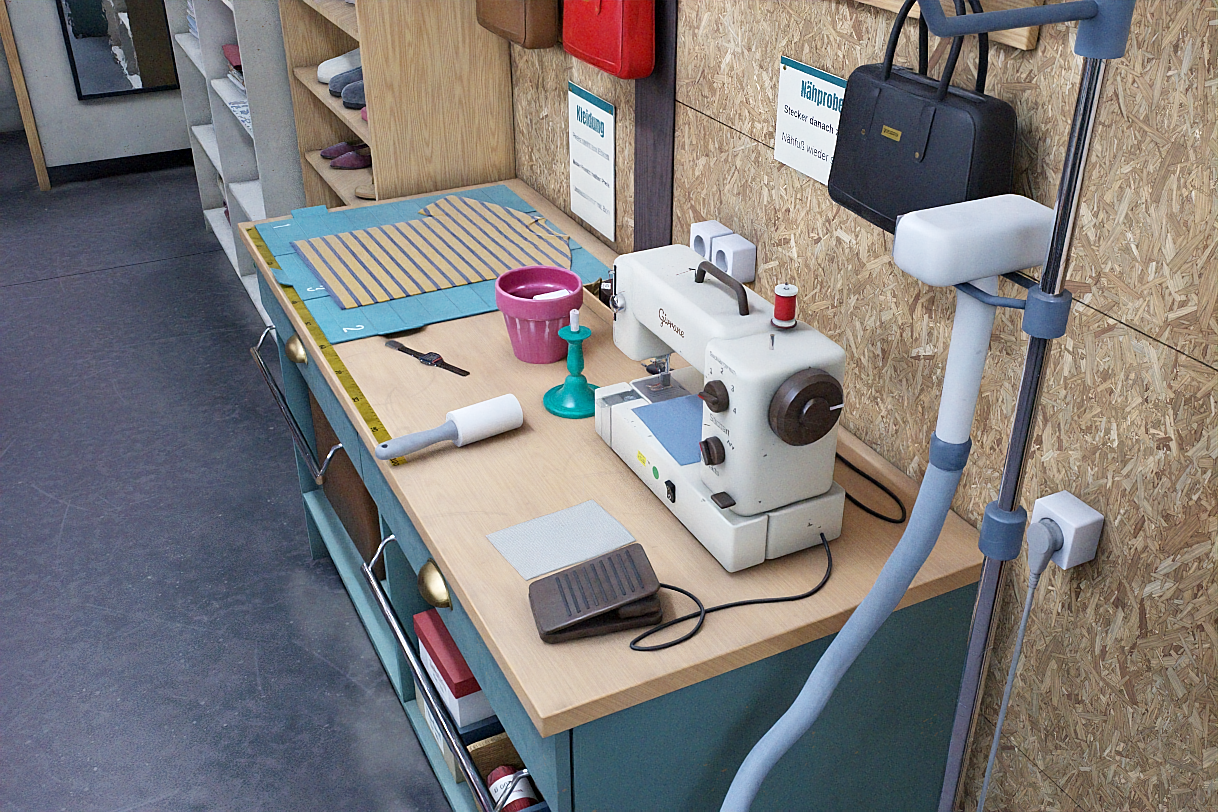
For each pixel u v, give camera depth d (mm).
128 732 2415
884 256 1577
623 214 2272
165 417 3519
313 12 3128
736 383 1336
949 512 1559
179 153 5707
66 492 3174
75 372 3766
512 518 1549
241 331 4020
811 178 1687
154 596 2793
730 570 1432
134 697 2502
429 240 2365
